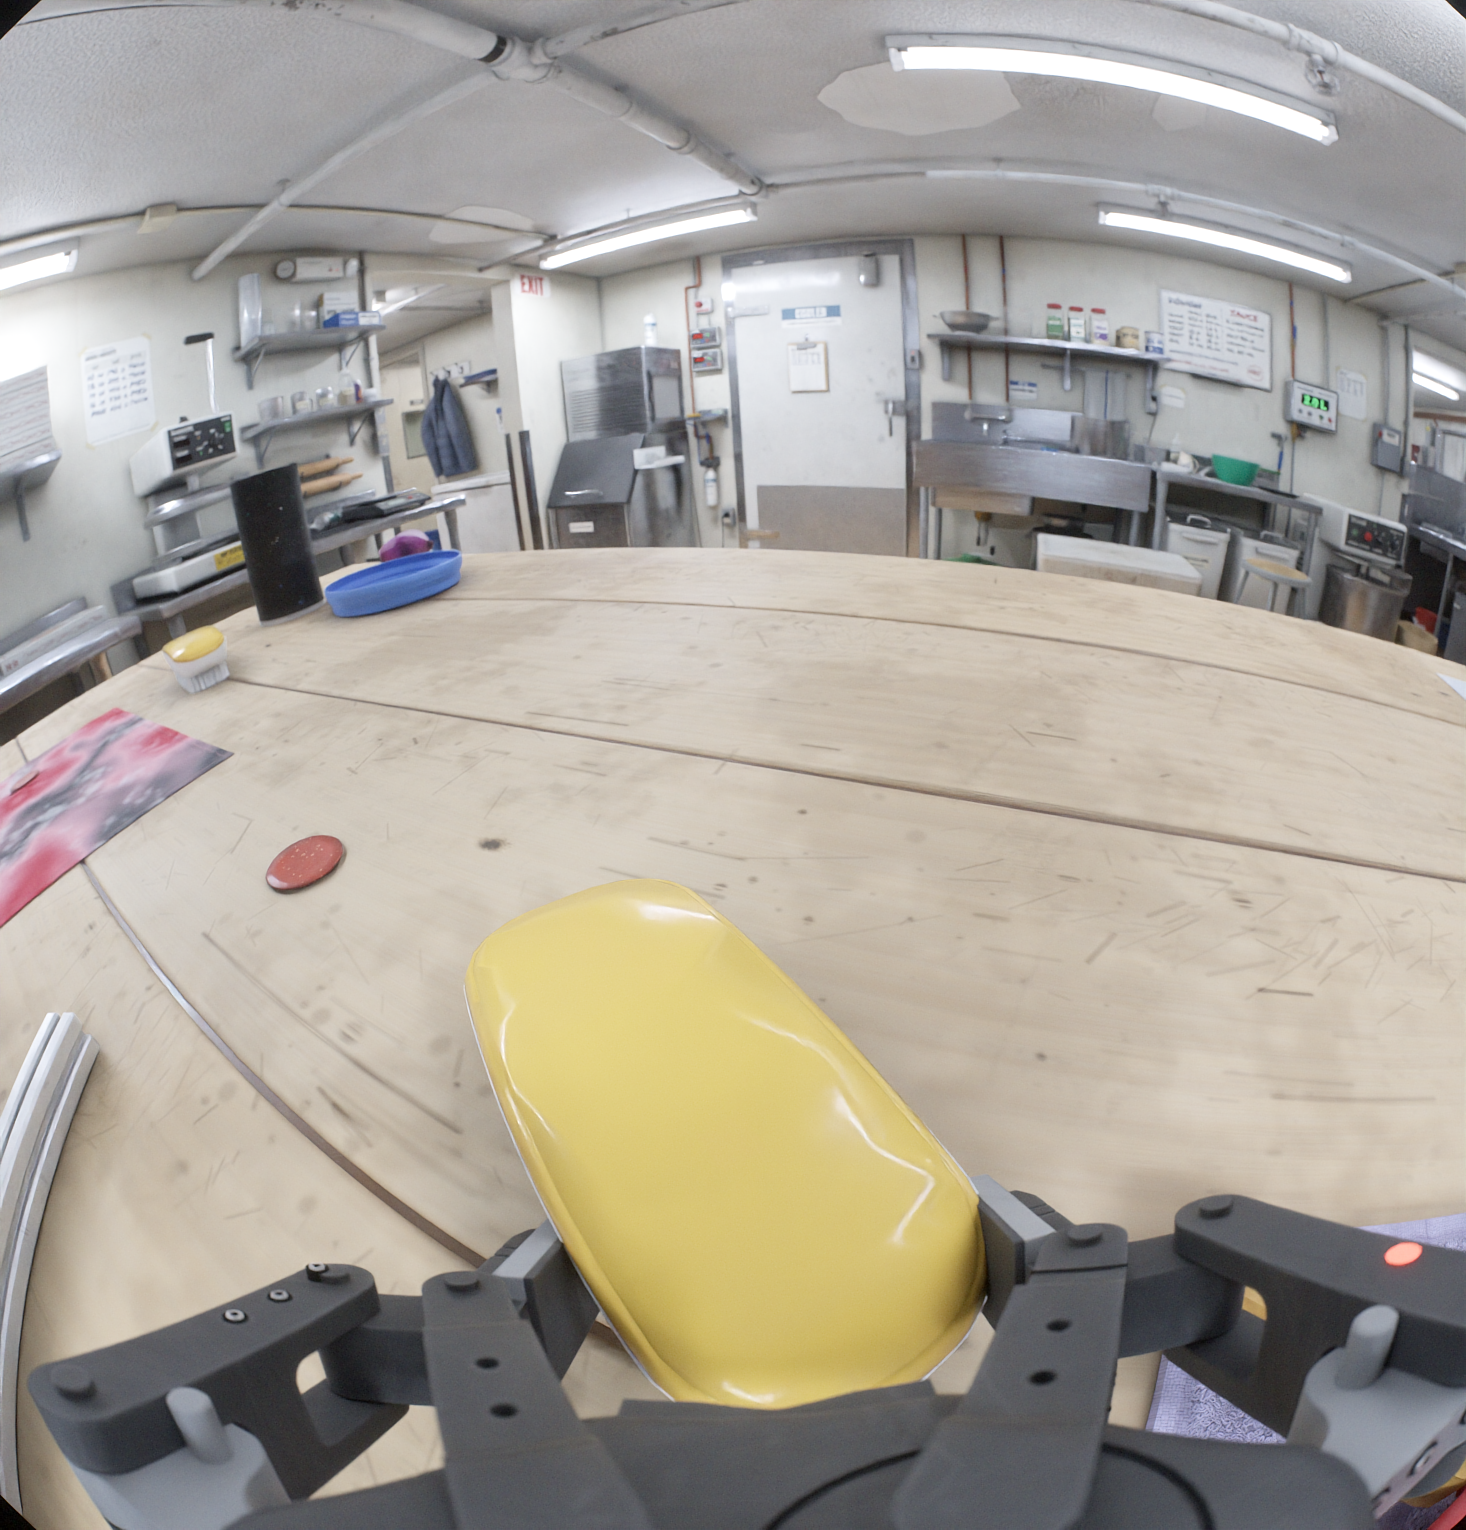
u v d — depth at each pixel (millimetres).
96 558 1304
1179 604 529
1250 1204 54
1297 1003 150
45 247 538
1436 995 130
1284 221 1118
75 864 247
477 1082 159
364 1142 138
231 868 247
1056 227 2116
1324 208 947
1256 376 2189
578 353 3356
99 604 1355
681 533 3790
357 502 2064
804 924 212
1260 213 1152
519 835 265
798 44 875
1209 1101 131
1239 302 2030
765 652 433
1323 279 1562
